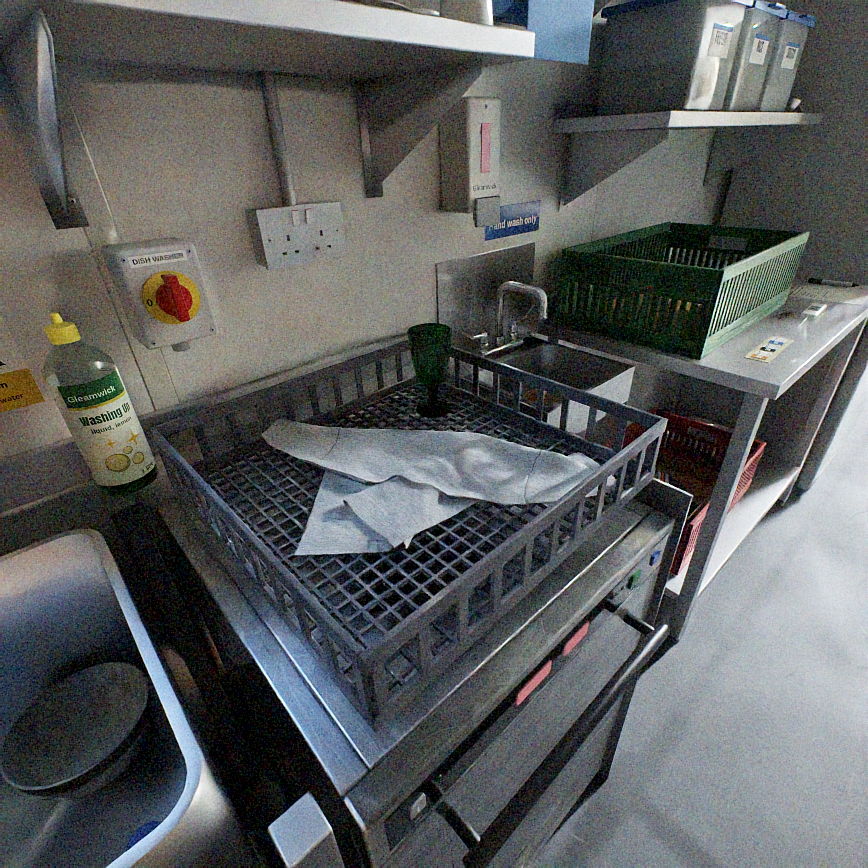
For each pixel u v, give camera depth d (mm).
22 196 588
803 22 1205
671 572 1452
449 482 670
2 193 576
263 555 453
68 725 669
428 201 981
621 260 1151
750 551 1791
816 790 1141
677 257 1781
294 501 661
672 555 777
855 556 1757
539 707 630
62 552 636
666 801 1129
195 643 909
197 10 400
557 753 584
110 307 687
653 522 735
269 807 1141
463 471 696
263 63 618
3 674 642
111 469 670
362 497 642
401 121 772
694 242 1554
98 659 722
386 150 822
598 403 704
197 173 698
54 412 688
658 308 1273
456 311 1138
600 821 1099
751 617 1548
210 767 443
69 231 628
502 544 450
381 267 964
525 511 632
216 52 541
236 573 671
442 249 1051
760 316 1316
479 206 950
